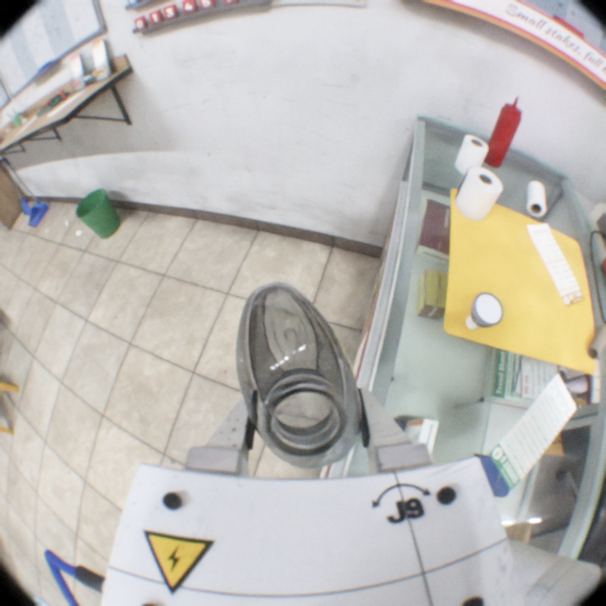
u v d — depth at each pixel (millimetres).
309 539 57
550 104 439
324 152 937
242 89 762
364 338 874
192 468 86
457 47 444
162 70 703
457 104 602
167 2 428
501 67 433
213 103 833
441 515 59
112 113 910
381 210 1109
